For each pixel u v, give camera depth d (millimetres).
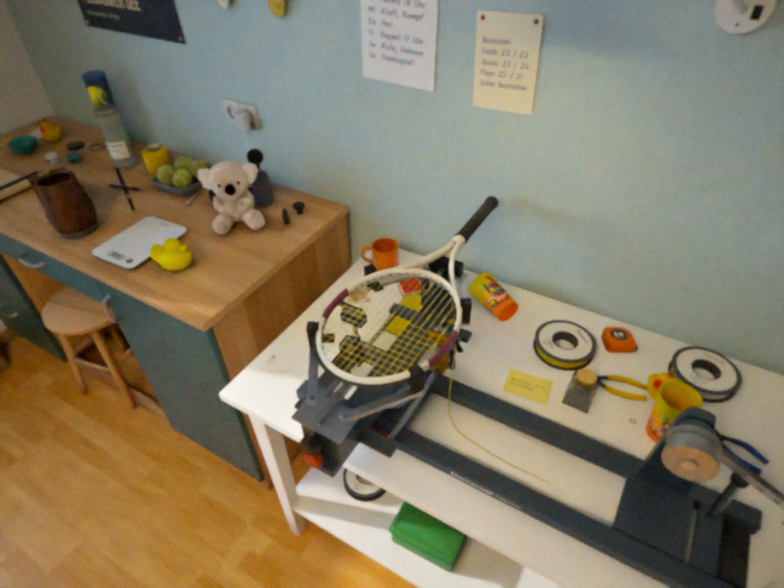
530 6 1087
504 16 1119
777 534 972
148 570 1676
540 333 1334
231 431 1657
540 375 1269
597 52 1072
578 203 1287
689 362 1251
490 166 1353
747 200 1089
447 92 1295
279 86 1563
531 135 1248
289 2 1378
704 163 1090
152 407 2096
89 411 2152
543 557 950
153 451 2004
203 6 1535
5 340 2449
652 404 1198
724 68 978
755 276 1170
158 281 1413
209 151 1916
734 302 1229
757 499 1023
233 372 1468
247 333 1465
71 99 2190
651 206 1199
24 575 1672
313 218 1633
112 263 1478
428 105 1343
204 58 1656
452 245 1217
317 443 893
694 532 944
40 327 2114
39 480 1922
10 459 1990
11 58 2115
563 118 1186
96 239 1570
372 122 1465
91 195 1769
